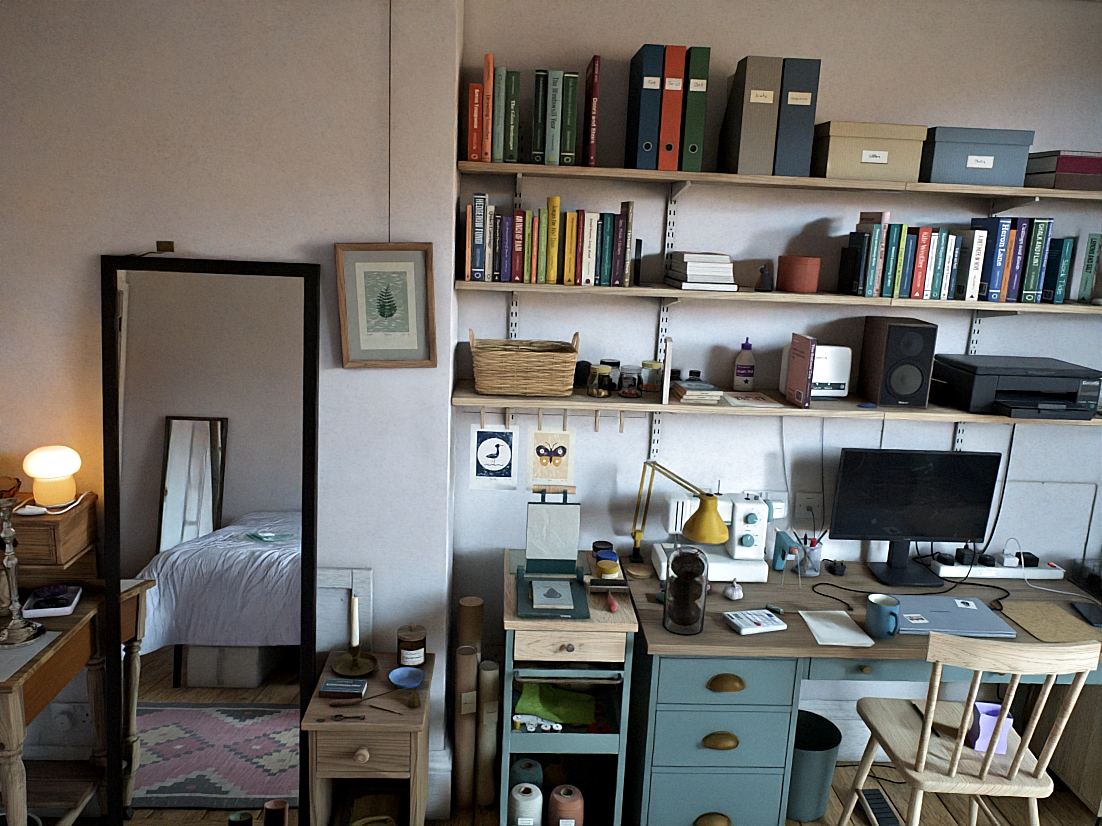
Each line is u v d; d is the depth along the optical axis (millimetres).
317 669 2508
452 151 2221
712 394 2437
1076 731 2712
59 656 2172
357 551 2445
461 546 2784
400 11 2143
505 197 2553
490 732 2636
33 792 2333
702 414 2724
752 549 2614
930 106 2550
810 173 2465
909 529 2687
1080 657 2054
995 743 2136
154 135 2180
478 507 2758
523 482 2746
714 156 2554
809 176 2472
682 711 2282
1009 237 2414
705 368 2692
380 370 2336
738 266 2627
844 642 2259
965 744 2340
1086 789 2658
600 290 2375
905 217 2617
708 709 2284
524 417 2700
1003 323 2703
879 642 2274
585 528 2789
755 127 2300
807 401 2421
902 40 2506
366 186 2230
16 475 2354
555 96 2269
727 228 2601
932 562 2762
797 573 2697
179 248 2243
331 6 2133
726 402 2468
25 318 2264
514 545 2791
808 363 2397
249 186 2217
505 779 2334
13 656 2037
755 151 2314
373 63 2166
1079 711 2701
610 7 2451
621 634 2252
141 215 2221
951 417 2447
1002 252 2413
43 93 2148
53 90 2147
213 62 2149
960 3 2491
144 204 2216
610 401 2412
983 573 2723
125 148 2184
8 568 2066
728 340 2676
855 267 2451
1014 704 2895
